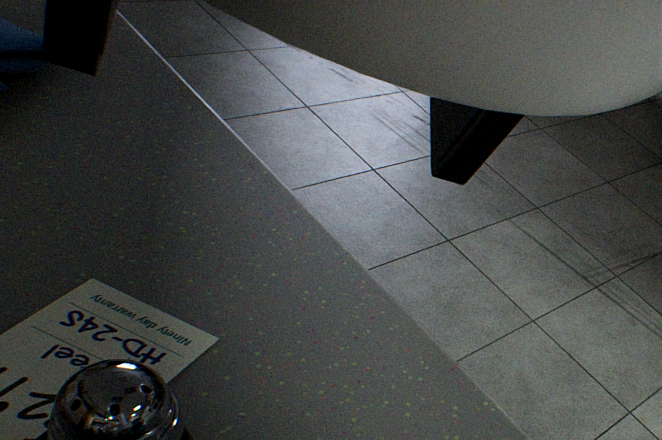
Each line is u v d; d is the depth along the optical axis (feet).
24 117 1.113
